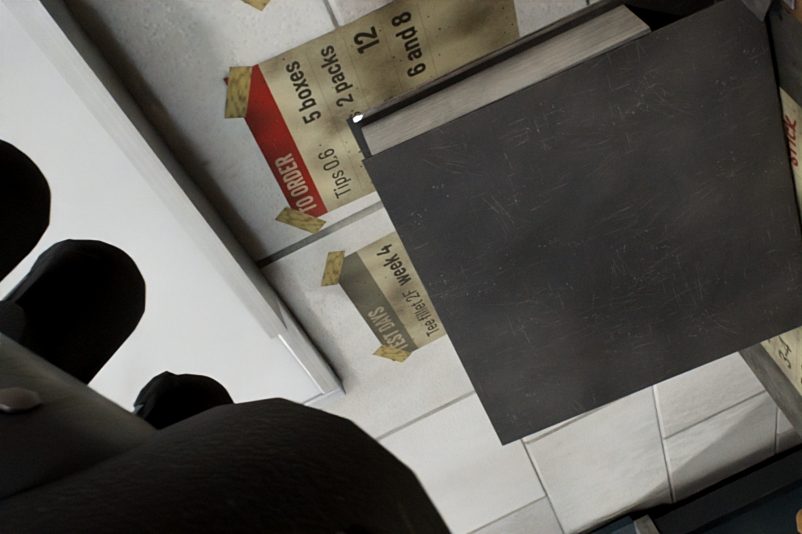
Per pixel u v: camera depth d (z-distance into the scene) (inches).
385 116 28.74
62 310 4.82
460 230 28.44
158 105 30.21
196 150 32.00
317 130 33.05
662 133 27.72
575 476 61.76
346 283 39.56
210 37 29.10
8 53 26.72
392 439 50.39
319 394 44.06
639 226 29.49
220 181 33.34
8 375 1.99
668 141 27.91
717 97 27.36
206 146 32.03
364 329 42.48
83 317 4.86
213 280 36.13
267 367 41.23
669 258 30.41
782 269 31.47
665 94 27.01
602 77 26.37
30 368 2.05
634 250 29.99
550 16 33.15
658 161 28.25
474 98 27.61
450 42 32.29
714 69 26.83
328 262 38.20
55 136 29.17
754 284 31.64
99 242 5.15
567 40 28.04
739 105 27.63
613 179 28.34
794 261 31.36
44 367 2.13
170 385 5.41
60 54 25.08
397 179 27.08
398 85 32.85
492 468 56.86
